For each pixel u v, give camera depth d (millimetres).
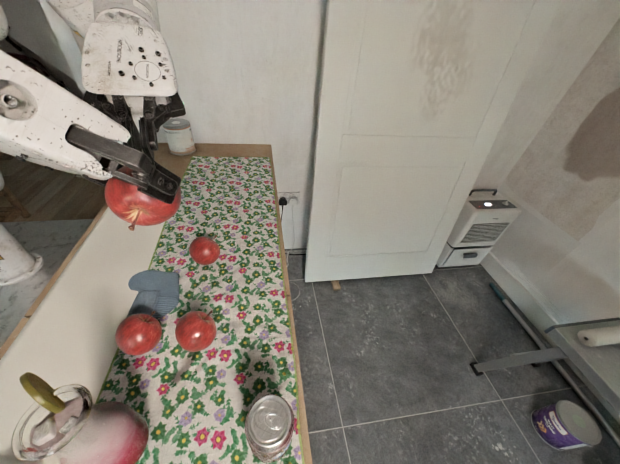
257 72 1062
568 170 1327
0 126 143
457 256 1711
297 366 485
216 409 424
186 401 429
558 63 1216
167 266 637
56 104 160
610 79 1155
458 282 1722
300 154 1343
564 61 1213
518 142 1493
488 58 1013
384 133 1126
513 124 1406
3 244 675
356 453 1012
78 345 482
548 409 1085
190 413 417
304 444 400
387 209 1365
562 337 918
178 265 642
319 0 935
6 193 1708
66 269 608
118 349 482
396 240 1507
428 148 1196
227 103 1125
